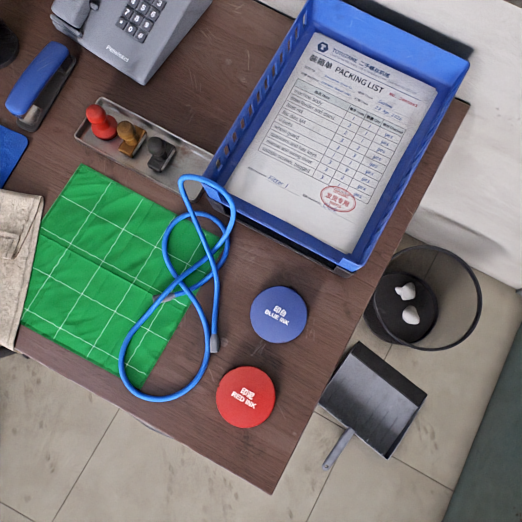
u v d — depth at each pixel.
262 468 0.762
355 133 0.793
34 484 1.438
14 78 0.882
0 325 0.795
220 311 0.807
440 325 1.534
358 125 0.796
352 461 1.456
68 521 1.420
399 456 1.461
